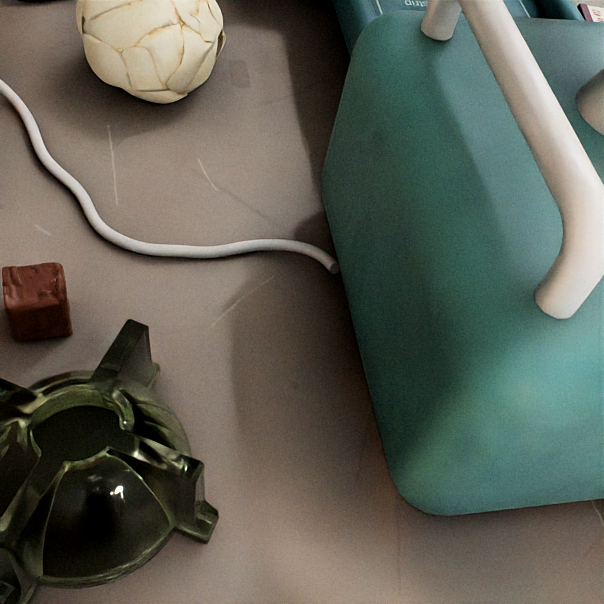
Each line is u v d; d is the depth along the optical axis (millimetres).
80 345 340
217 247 380
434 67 296
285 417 336
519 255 241
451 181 261
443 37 307
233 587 288
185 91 442
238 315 365
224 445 323
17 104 417
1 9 474
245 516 305
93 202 392
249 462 320
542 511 330
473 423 239
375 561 304
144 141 425
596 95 288
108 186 400
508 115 285
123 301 358
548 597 307
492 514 325
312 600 290
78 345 339
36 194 388
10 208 380
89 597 277
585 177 212
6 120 416
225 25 505
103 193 397
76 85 444
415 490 286
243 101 461
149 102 446
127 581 283
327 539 306
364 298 323
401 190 277
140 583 283
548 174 221
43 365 330
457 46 307
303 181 428
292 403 341
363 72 316
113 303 356
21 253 364
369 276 315
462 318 236
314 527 308
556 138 222
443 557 310
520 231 248
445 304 244
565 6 474
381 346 303
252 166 428
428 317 255
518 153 272
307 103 471
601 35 333
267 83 476
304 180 429
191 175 416
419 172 270
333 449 330
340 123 349
